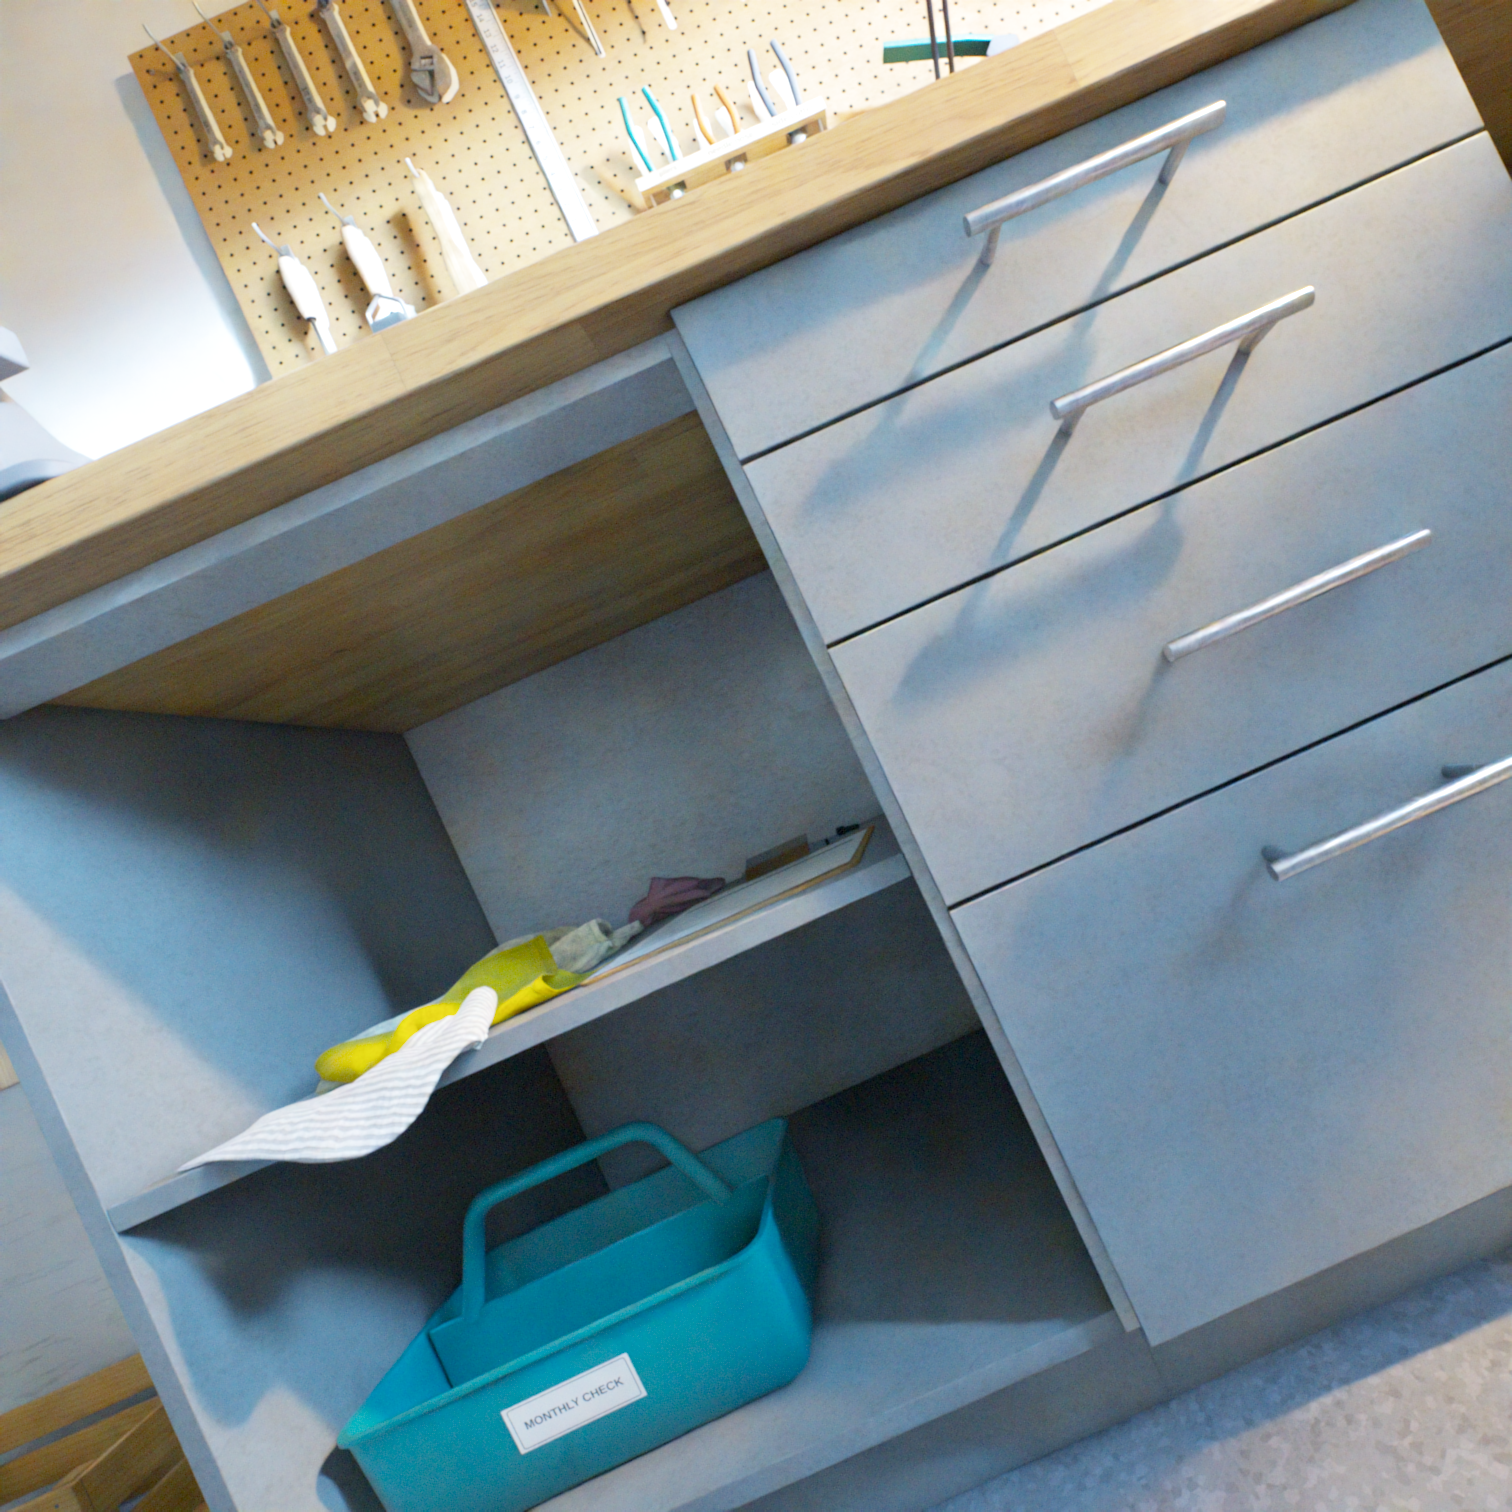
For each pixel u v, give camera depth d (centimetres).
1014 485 47.2
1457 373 47.2
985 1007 48.8
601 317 45.9
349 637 71.2
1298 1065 46.7
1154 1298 46.5
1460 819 46.8
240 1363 52.5
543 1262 74.4
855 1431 48.5
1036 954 46.8
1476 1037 46.6
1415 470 47.1
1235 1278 46.5
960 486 47.3
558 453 54.3
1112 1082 46.7
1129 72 45.3
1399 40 47.5
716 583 101.3
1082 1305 49.9
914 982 103.8
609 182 105.8
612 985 49.0
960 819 47.0
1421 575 47.0
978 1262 58.3
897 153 45.0
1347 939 46.7
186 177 106.1
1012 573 47.2
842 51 105.8
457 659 87.7
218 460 45.0
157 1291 49.8
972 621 47.1
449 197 105.9
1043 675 47.1
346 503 49.5
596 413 51.8
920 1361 51.3
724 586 103.9
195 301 108.1
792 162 45.1
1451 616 47.0
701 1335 53.8
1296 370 47.2
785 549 47.3
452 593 71.6
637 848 104.3
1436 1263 53.4
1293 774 46.9
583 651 104.5
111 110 108.6
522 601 80.2
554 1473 53.5
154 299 108.2
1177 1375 53.4
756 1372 54.1
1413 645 47.0
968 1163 72.4
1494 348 48.5
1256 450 47.2
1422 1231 53.4
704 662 104.6
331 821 84.1
